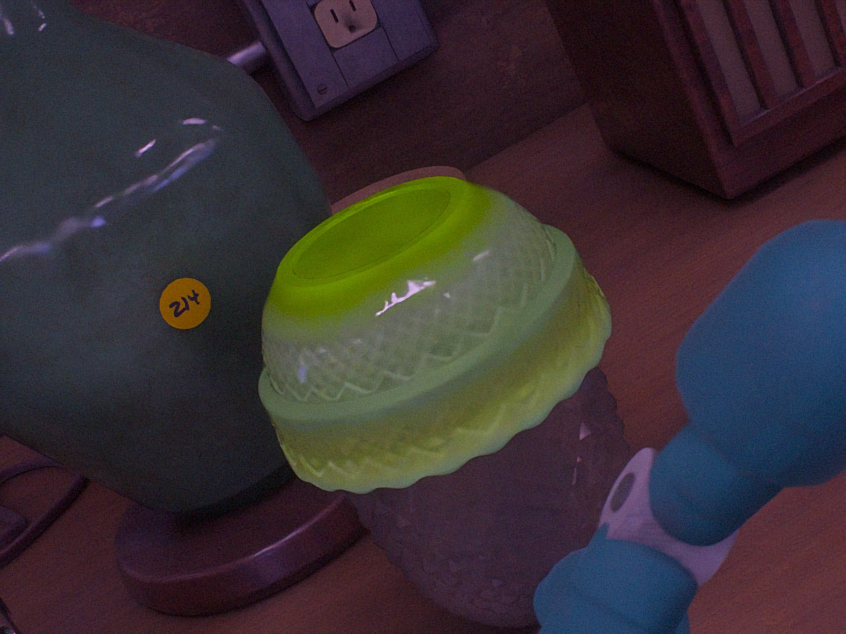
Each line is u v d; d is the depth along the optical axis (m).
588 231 0.719
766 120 0.635
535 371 0.388
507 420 0.385
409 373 0.383
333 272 0.404
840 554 0.416
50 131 0.471
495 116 0.890
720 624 0.413
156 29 0.806
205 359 0.488
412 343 0.382
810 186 0.648
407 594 0.500
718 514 0.150
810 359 0.132
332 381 0.391
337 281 0.392
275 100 0.841
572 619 0.158
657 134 0.697
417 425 0.383
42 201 0.464
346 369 0.387
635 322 0.607
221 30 0.819
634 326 0.604
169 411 0.499
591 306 0.413
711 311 0.146
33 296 0.468
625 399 0.553
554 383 0.391
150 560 0.561
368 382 0.386
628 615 0.156
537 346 0.388
